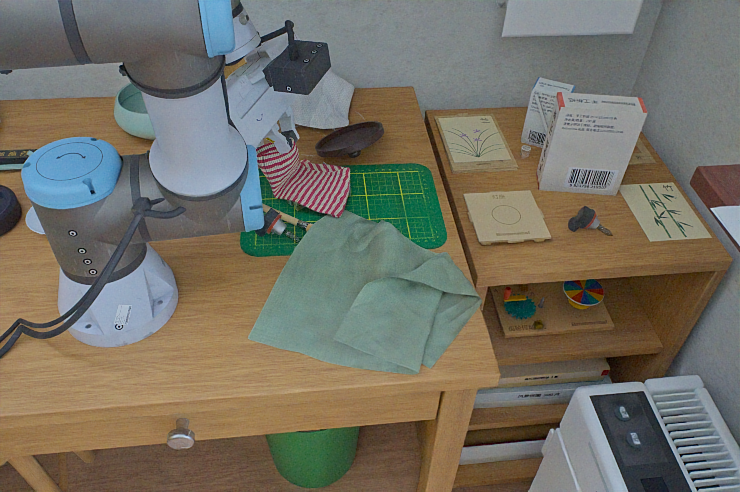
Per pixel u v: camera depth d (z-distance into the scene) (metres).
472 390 0.747
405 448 1.454
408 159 0.975
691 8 1.018
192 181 0.588
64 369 0.691
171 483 1.379
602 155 0.957
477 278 0.879
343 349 0.720
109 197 0.613
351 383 0.690
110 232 0.626
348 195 0.907
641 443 0.855
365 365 0.705
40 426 0.707
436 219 0.877
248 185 0.635
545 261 0.900
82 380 0.682
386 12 1.050
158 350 0.712
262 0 1.013
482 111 1.167
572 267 0.894
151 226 0.631
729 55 0.936
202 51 0.456
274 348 0.719
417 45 1.097
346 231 0.828
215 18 0.435
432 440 0.840
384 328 0.739
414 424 1.498
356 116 1.053
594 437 0.872
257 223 0.659
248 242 0.834
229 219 0.644
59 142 0.634
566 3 0.947
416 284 0.789
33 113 1.030
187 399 0.670
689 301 0.997
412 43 1.093
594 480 0.876
